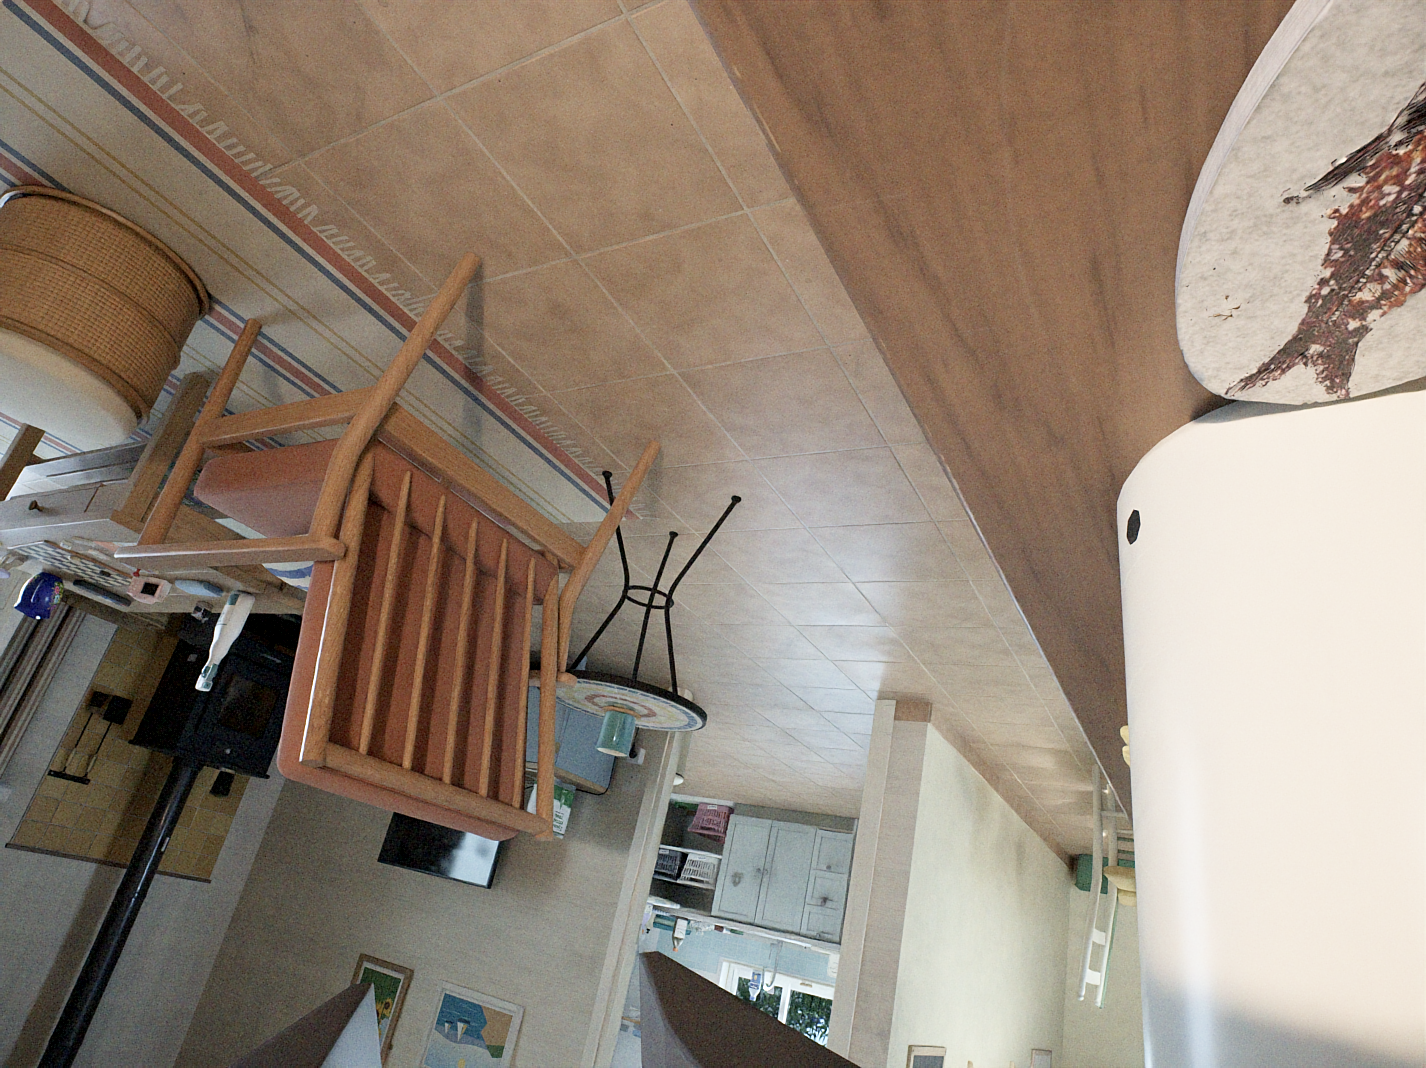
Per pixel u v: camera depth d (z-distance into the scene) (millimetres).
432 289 1679
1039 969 5008
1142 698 213
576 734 3764
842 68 152
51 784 4092
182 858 4584
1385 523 174
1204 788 185
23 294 1545
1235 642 188
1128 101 146
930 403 235
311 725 1248
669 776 3869
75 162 1553
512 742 1689
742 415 1849
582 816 3966
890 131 162
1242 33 133
